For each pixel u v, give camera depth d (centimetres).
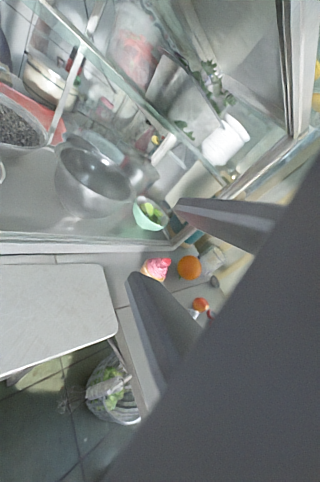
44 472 51.6
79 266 31.5
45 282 25.9
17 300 22.2
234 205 5.1
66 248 31.1
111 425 69.0
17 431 53.2
